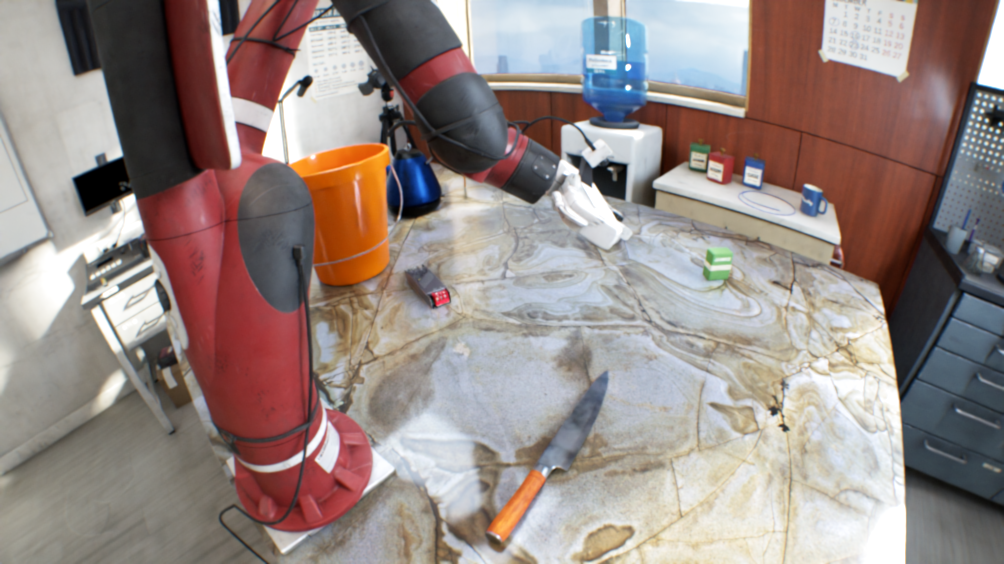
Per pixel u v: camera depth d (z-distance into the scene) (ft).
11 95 2.575
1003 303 1.837
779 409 1.702
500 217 3.879
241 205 1.008
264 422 1.138
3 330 3.196
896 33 2.479
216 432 1.731
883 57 2.713
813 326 2.220
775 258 3.034
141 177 0.737
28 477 3.340
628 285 2.765
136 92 0.628
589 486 1.512
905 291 3.445
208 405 1.118
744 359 2.045
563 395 1.957
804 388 1.786
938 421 2.570
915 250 3.344
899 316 3.476
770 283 2.699
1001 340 1.917
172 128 0.738
